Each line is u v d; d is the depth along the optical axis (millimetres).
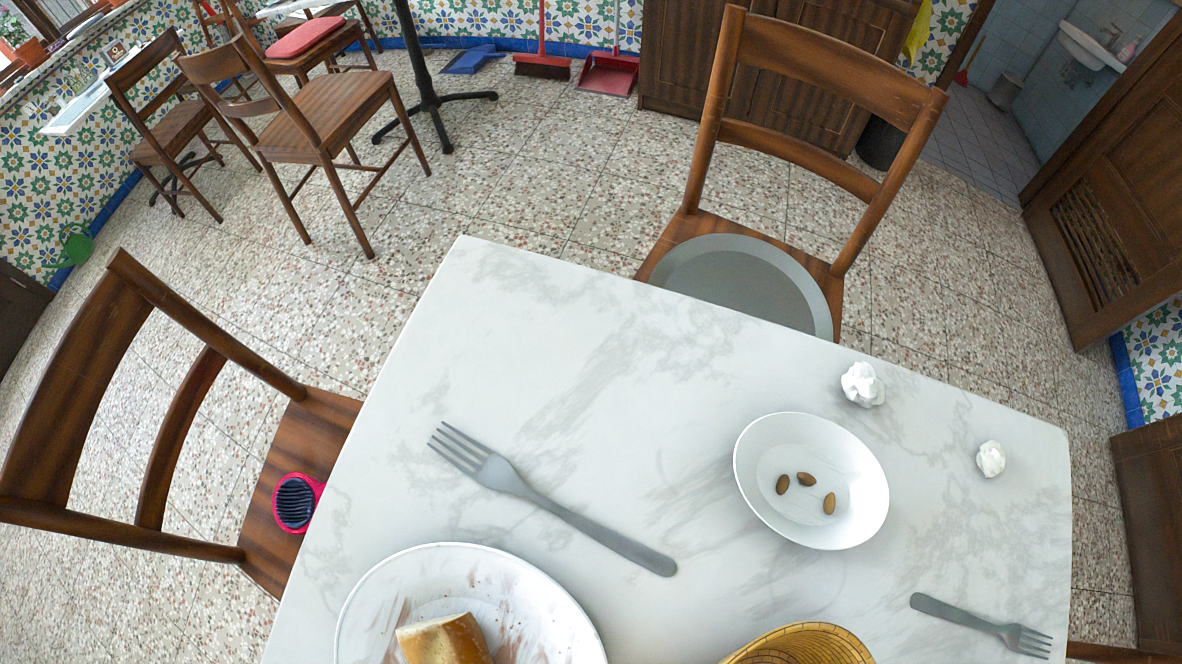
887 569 247
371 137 1622
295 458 574
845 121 1290
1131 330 990
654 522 276
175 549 372
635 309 351
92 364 293
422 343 340
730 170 1466
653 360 331
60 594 692
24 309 1168
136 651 668
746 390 318
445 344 340
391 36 1971
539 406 316
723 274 711
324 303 1236
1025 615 206
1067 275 1147
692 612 246
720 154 1507
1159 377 816
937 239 1341
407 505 281
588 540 272
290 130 983
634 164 1476
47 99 1001
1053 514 243
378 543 268
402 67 1915
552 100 1677
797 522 263
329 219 1405
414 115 1676
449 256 380
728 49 513
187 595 786
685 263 722
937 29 1055
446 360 333
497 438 305
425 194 1433
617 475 292
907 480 277
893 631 223
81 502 864
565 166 1475
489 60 1880
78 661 602
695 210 768
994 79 1941
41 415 230
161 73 1596
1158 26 737
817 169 617
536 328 345
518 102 1678
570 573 261
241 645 745
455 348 338
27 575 692
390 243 1336
